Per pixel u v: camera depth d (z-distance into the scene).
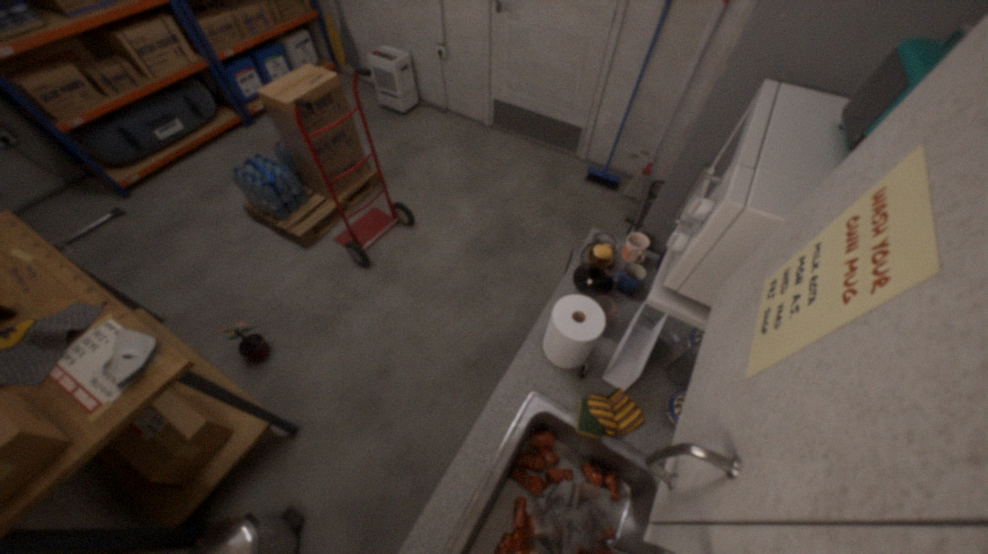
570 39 2.511
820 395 0.263
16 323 1.211
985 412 0.160
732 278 0.582
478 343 2.145
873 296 0.259
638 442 1.000
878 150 0.348
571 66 2.638
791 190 0.594
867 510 0.189
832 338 0.280
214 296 2.324
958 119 0.264
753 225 0.586
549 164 3.097
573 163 3.106
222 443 1.657
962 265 0.205
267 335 2.169
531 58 2.753
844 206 0.358
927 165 0.272
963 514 0.150
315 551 1.580
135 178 2.830
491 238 2.616
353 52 3.609
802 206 0.456
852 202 0.348
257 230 2.650
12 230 1.448
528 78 2.882
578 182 2.967
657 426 1.024
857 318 0.265
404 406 1.935
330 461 1.782
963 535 0.146
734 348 0.445
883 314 0.243
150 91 2.682
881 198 0.306
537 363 1.129
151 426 1.509
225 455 1.629
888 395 0.210
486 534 1.017
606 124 2.808
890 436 0.196
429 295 2.336
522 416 1.035
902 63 0.560
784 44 0.795
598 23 2.352
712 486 0.342
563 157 3.152
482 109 3.337
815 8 0.734
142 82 2.644
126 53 2.573
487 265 2.476
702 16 2.053
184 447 1.478
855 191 0.352
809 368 0.289
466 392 1.979
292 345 2.133
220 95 3.463
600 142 2.943
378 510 1.667
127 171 2.823
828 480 0.221
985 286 0.187
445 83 3.351
